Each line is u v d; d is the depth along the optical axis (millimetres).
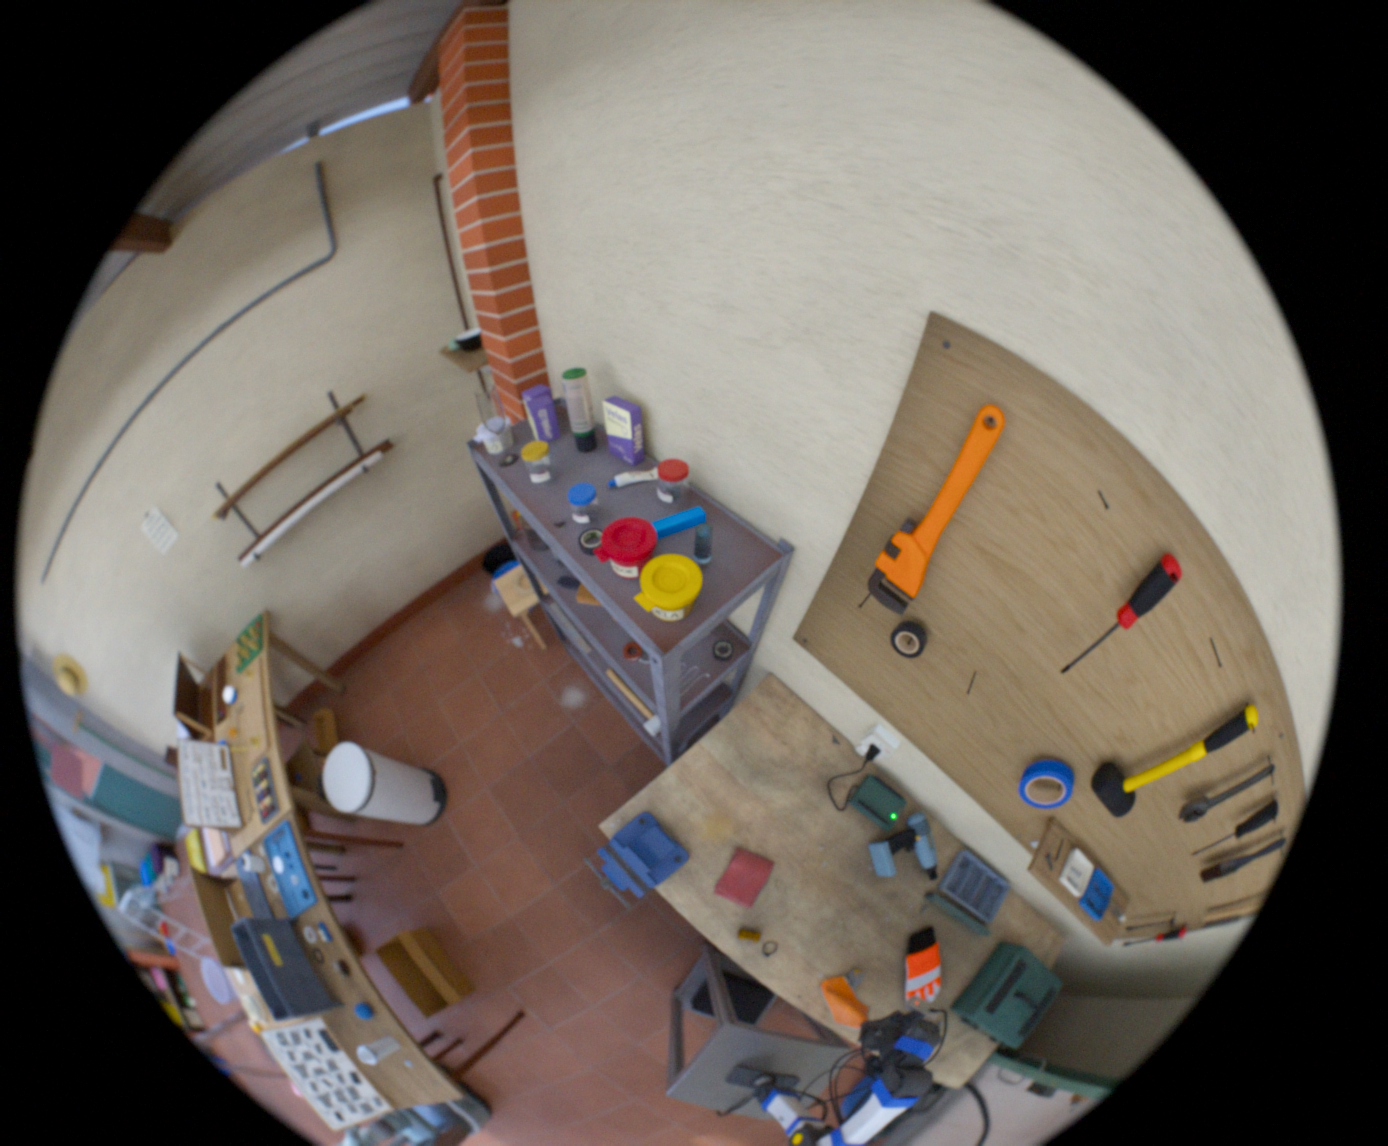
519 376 998
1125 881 233
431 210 814
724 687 1393
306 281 645
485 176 473
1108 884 264
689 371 638
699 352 590
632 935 1233
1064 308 161
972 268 213
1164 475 147
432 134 506
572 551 725
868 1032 316
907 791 845
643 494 819
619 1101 603
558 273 702
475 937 1139
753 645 992
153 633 600
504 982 1011
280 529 1078
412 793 1322
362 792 1020
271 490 1046
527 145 424
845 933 638
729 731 980
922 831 733
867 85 105
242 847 574
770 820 837
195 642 885
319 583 1507
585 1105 561
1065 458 243
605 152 368
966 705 533
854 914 667
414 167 595
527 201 574
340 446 1245
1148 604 183
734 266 423
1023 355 232
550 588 1162
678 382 678
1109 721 285
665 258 490
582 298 708
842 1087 577
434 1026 737
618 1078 712
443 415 1582
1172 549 157
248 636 1148
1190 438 100
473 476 1950
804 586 757
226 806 602
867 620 641
